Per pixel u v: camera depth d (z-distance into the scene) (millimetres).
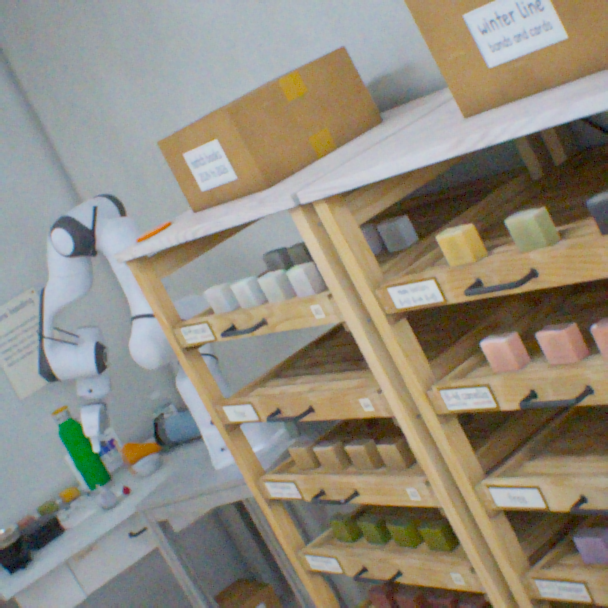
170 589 4129
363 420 2799
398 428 2712
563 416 2261
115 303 4140
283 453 3118
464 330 2419
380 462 2548
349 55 2498
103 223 3225
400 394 2205
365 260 2108
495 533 2181
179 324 2707
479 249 2001
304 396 2455
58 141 4024
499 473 2170
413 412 2214
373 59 2699
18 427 3942
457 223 2346
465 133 1771
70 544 3431
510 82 1821
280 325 2390
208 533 4214
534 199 2225
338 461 2629
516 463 2189
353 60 2750
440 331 2500
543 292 2428
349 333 2857
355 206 2117
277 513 2822
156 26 3269
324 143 2455
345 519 2761
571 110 1563
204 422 3268
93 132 3814
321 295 2241
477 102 1889
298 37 2853
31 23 3780
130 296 3218
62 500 3835
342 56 2490
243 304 2616
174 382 4211
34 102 4022
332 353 2763
